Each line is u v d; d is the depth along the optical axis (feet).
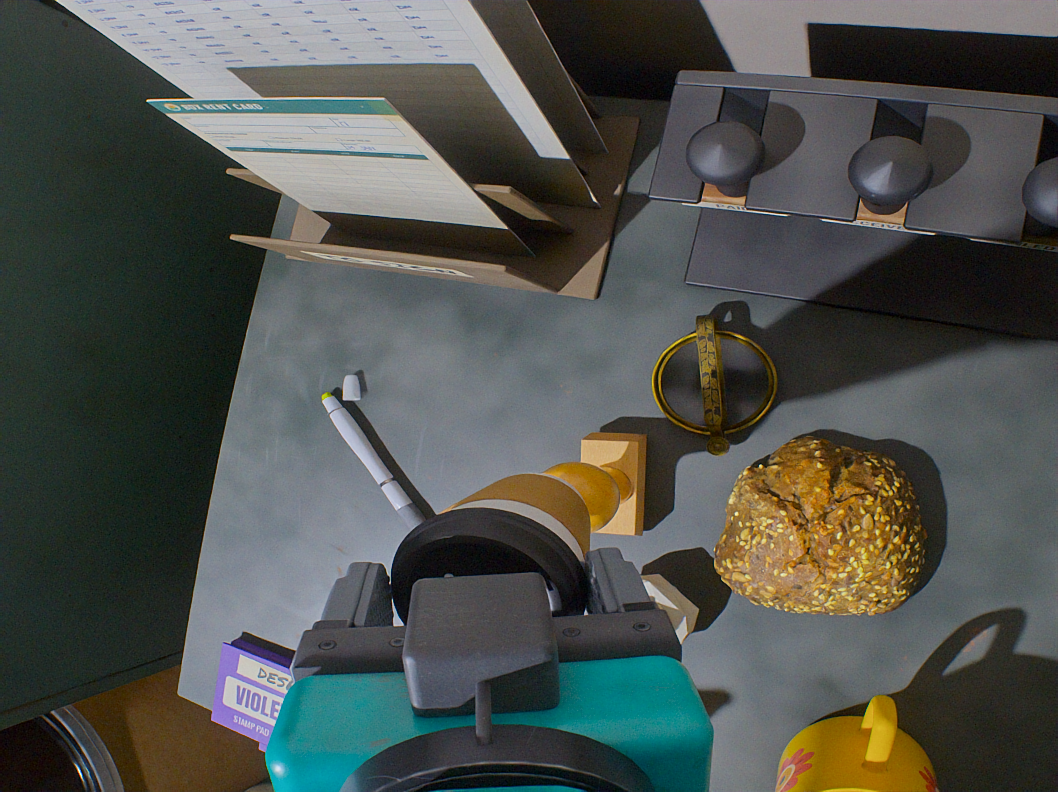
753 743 1.414
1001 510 1.280
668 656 0.606
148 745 3.766
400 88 1.209
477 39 1.006
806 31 1.314
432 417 1.696
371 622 0.722
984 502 1.292
